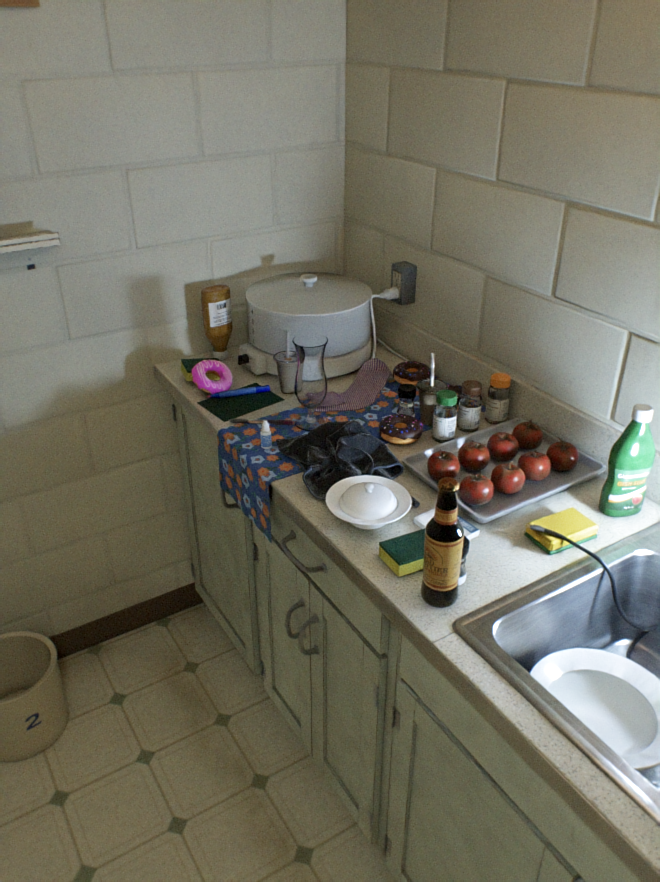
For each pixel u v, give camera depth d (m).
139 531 2.305
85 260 1.869
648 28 1.268
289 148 2.025
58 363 1.943
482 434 1.697
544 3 1.428
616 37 1.321
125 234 1.890
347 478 1.487
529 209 1.593
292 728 1.993
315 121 2.027
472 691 1.110
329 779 1.852
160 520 2.329
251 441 1.705
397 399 1.881
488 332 1.803
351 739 1.682
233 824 1.883
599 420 1.581
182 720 2.152
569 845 1.071
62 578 2.231
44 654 2.136
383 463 1.580
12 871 1.787
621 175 1.384
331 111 2.039
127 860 1.807
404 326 2.061
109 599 2.356
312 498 1.514
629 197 1.382
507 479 1.490
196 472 2.143
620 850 0.919
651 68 1.282
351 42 1.956
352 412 1.821
